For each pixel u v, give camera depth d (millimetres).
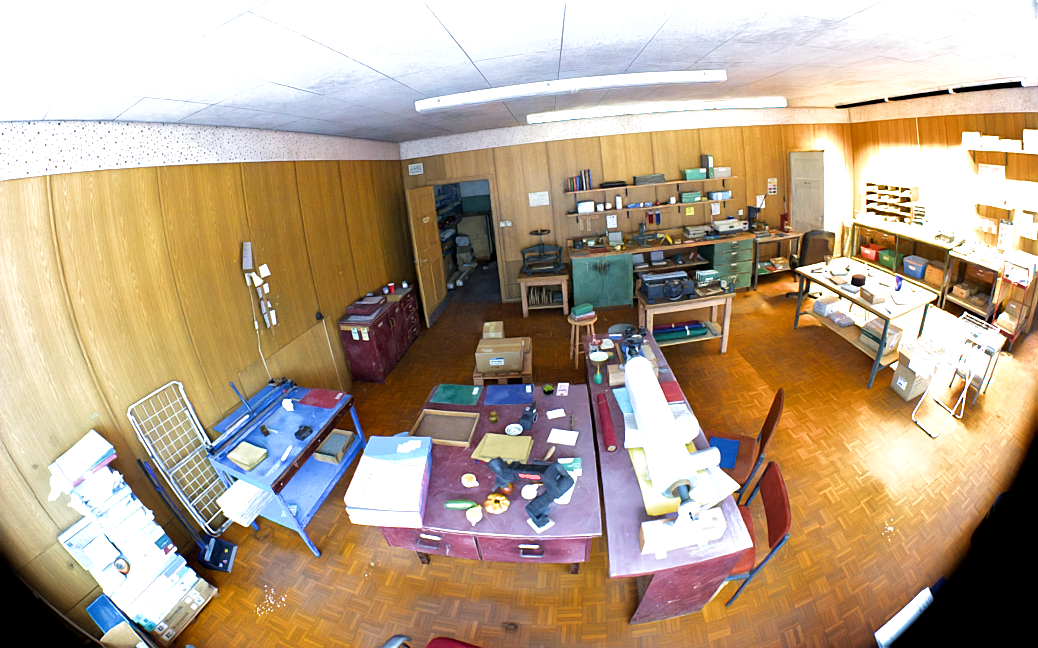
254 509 1352
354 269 4129
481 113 3866
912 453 791
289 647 639
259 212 2685
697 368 3036
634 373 1707
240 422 1717
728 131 4821
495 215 5636
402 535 1191
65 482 453
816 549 732
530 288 5470
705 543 767
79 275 1077
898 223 3057
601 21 1441
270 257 2763
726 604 718
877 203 3577
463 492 1330
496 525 1118
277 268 2834
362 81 2001
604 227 5375
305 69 1583
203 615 612
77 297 1039
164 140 1747
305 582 1148
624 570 772
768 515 842
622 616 891
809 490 1173
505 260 5722
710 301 3149
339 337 3613
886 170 3444
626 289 4768
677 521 825
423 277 5054
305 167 3373
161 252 1696
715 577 712
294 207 3160
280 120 2588
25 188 754
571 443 1577
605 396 1845
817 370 2279
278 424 1835
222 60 1189
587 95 3326
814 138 4481
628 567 780
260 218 2691
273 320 2673
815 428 1655
